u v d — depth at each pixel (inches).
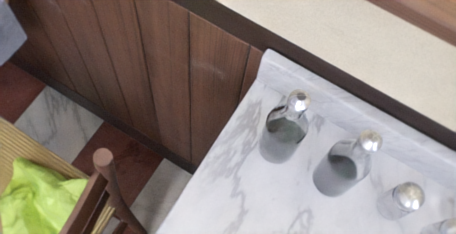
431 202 26.36
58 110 64.78
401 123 25.02
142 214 60.20
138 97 47.77
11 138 44.26
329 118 27.48
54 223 41.45
